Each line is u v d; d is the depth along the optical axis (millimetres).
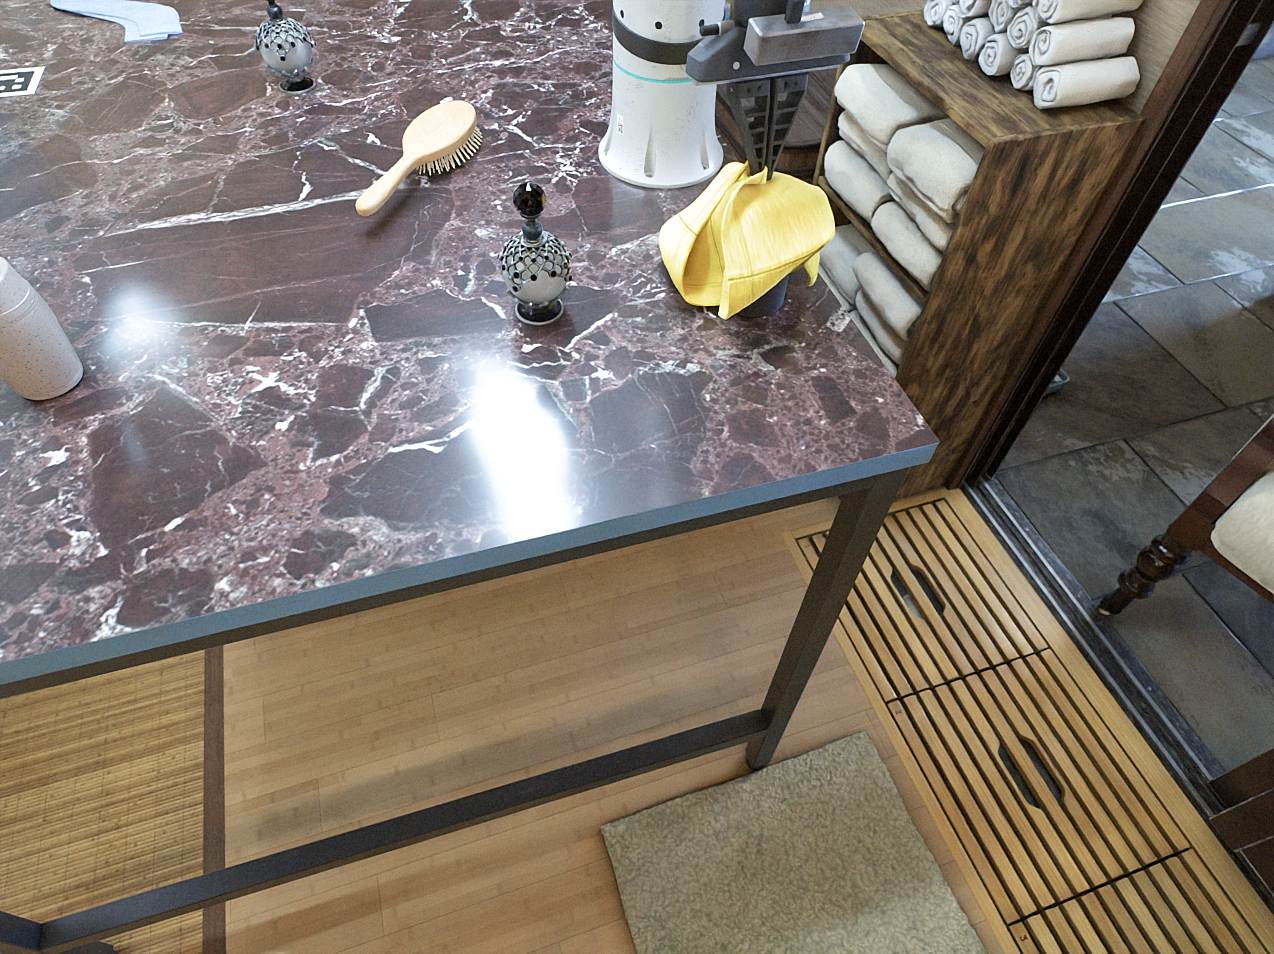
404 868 1310
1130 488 1867
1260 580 1308
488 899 1285
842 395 745
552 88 1111
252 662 1530
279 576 606
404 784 1395
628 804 1384
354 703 1485
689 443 702
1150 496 1853
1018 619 1637
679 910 1274
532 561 679
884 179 1415
